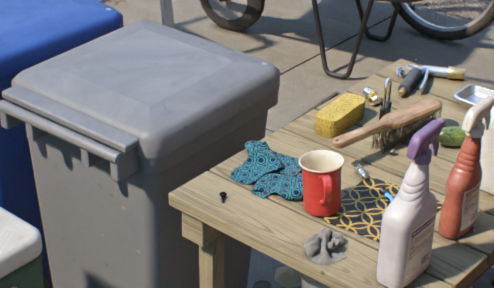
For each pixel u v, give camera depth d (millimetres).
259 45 4572
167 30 2550
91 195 2336
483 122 1866
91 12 2648
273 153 2150
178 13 4892
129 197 2241
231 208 1996
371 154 2182
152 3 5001
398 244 1714
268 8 4954
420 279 1801
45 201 2478
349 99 2310
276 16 4867
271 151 2152
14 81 2333
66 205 2424
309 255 1847
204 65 2356
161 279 2342
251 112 2348
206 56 2399
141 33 2515
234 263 2592
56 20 2592
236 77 2320
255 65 2374
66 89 2263
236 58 2398
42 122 2206
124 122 2142
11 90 2295
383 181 2081
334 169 1909
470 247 1895
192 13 4893
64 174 2371
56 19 2596
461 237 1915
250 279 3075
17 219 1992
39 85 2289
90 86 2263
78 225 2427
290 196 2010
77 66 2347
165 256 2315
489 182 2030
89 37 2607
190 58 2389
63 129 2174
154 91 2238
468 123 1798
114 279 2427
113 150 2097
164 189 2206
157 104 2187
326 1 5039
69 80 2291
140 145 2111
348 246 1887
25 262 1933
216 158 2328
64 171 2366
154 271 2321
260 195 2033
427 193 1722
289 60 4436
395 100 2404
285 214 1978
